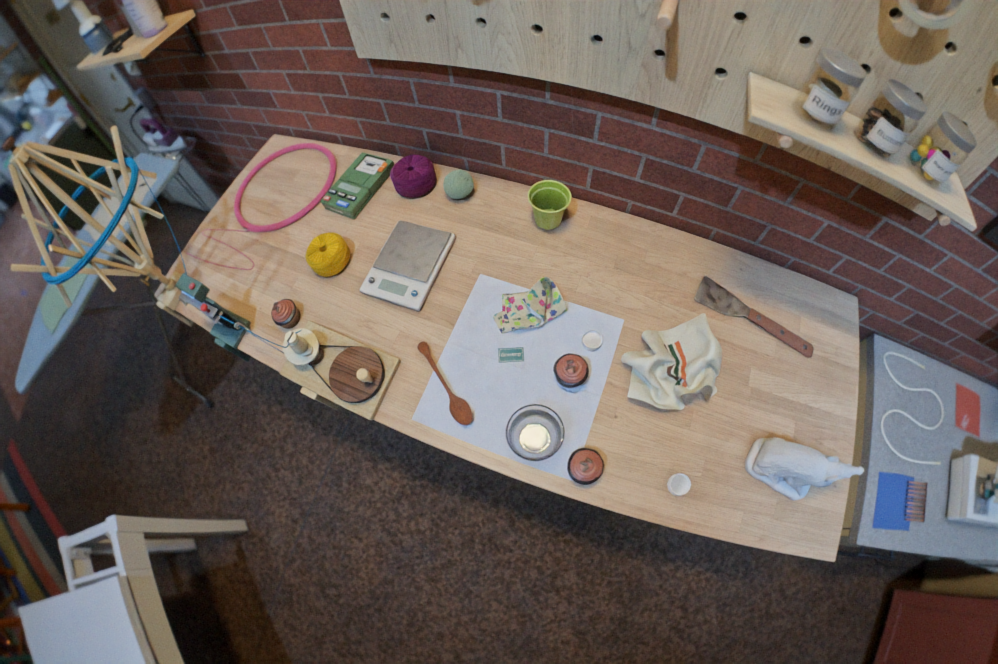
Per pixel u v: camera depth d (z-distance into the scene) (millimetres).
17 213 2429
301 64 823
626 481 686
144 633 591
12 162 343
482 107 809
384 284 846
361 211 962
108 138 1645
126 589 624
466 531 1390
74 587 601
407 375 779
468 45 636
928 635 761
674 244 906
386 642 1183
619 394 758
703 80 546
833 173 609
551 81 695
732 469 686
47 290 869
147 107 1120
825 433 703
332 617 1214
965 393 820
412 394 762
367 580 1293
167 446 1484
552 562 1336
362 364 754
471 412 731
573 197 972
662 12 406
